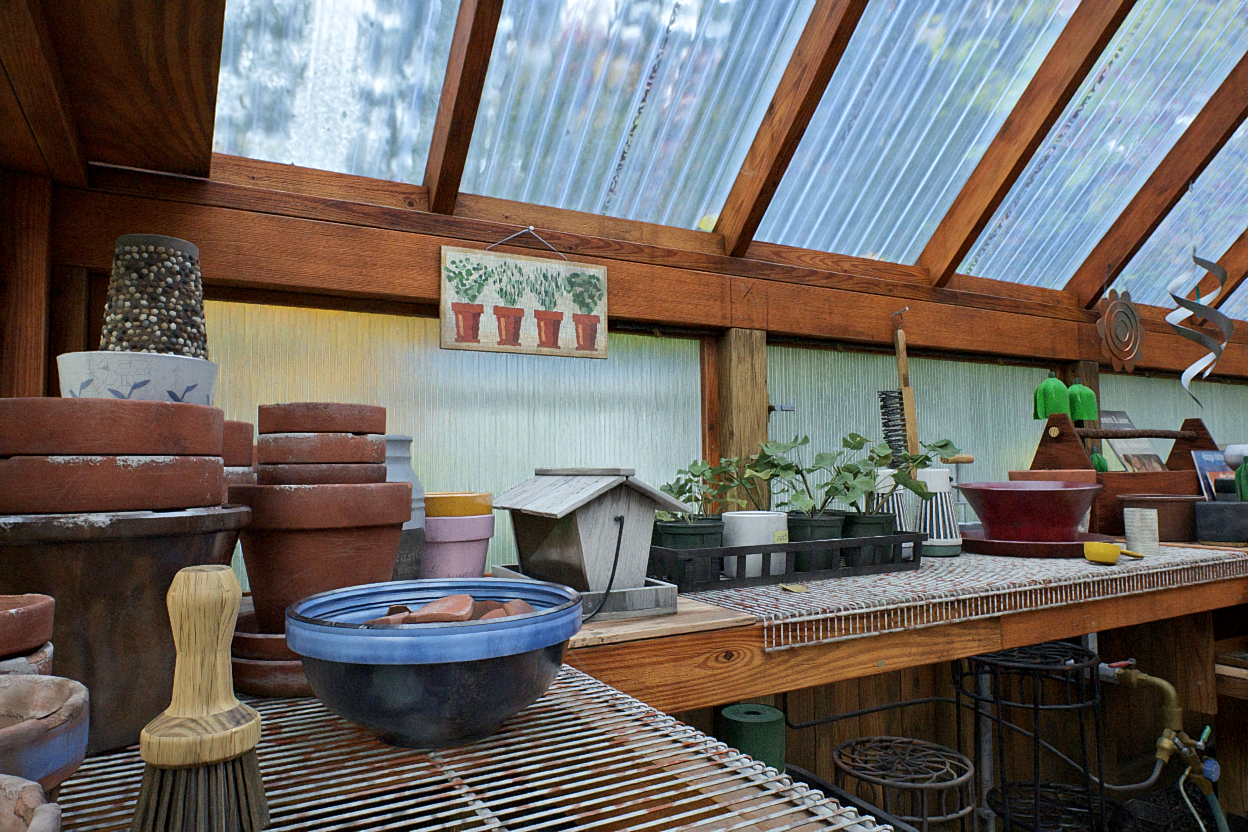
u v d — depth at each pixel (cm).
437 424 136.1
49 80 77.3
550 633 50.2
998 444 208.6
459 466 137.5
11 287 99.7
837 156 165.5
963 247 183.9
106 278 112.2
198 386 78.3
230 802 38.0
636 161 148.9
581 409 149.7
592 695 62.7
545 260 139.0
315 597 57.3
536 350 137.2
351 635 46.3
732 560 124.0
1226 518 159.6
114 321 96.6
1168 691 151.3
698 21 134.3
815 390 178.5
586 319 142.3
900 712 188.4
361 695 47.2
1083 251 218.6
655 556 118.1
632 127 144.9
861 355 186.1
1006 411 211.0
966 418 203.0
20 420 48.3
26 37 69.6
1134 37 172.1
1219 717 186.6
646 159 148.8
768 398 165.9
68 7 71.9
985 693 186.0
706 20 135.5
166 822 37.8
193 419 54.0
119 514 49.8
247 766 39.1
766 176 150.2
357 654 46.0
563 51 129.9
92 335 111.0
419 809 42.0
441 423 136.4
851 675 102.2
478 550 99.1
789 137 145.9
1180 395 254.6
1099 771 148.1
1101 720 212.2
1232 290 241.8
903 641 107.2
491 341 133.3
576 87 135.5
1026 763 209.8
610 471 95.8
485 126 133.7
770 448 137.8
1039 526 151.9
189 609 38.4
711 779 47.9
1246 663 157.3
